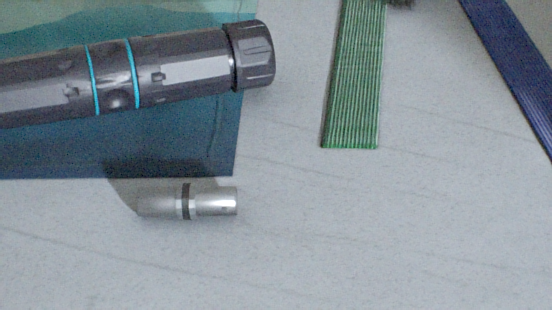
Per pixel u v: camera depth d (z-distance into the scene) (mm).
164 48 417
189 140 409
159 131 415
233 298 331
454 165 388
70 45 481
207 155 399
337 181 382
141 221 367
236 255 349
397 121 415
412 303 326
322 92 437
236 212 366
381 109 423
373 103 425
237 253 350
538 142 398
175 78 417
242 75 422
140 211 363
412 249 348
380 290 331
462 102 425
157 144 407
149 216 366
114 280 341
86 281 342
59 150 407
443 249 347
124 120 423
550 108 416
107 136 414
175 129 416
